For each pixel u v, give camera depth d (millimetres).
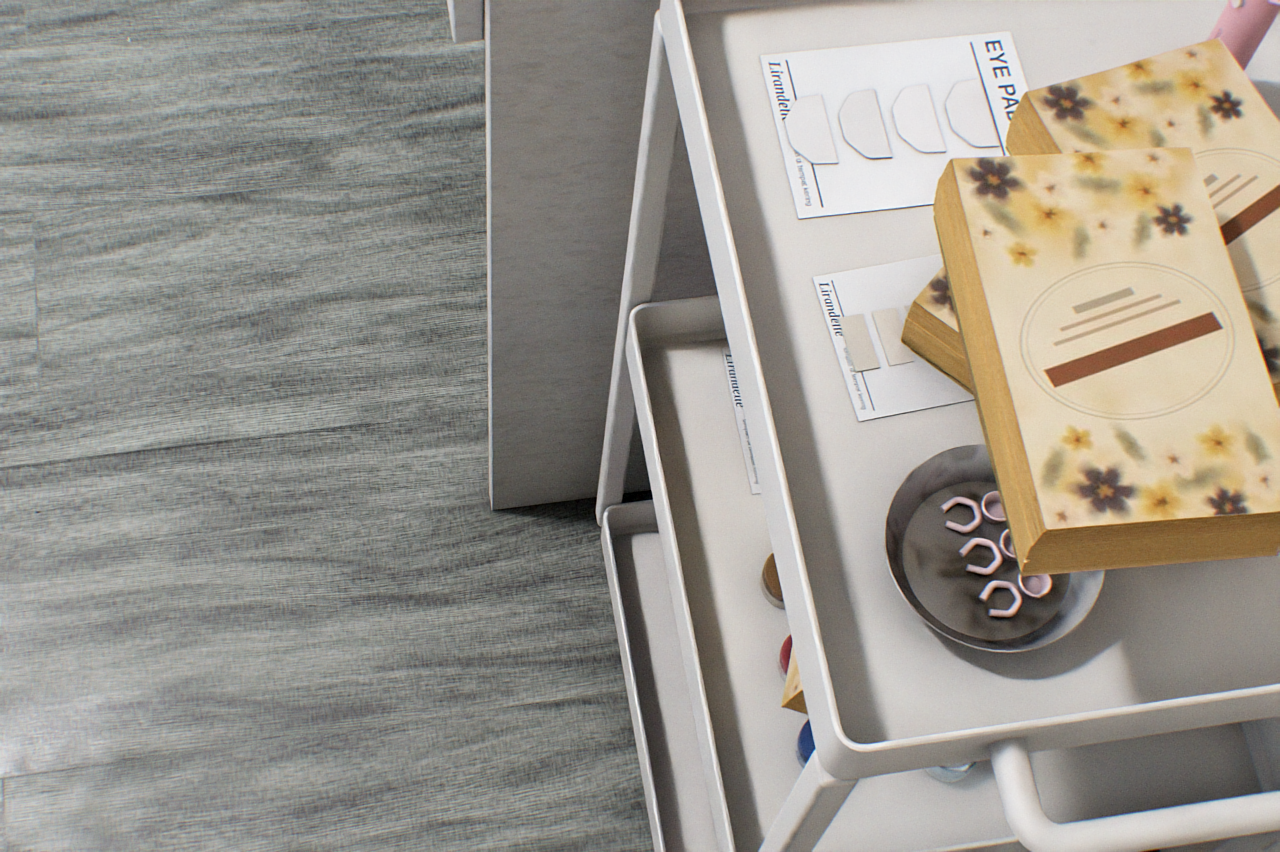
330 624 1583
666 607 1529
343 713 1550
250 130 1793
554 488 1616
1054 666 825
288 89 1816
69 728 1530
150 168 1767
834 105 948
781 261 907
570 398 1463
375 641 1579
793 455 862
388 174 1781
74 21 1835
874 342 889
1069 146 847
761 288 900
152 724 1536
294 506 1627
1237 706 791
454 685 1566
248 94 1811
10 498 1614
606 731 1557
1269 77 974
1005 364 741
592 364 1417
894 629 828
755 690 1157
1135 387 740
